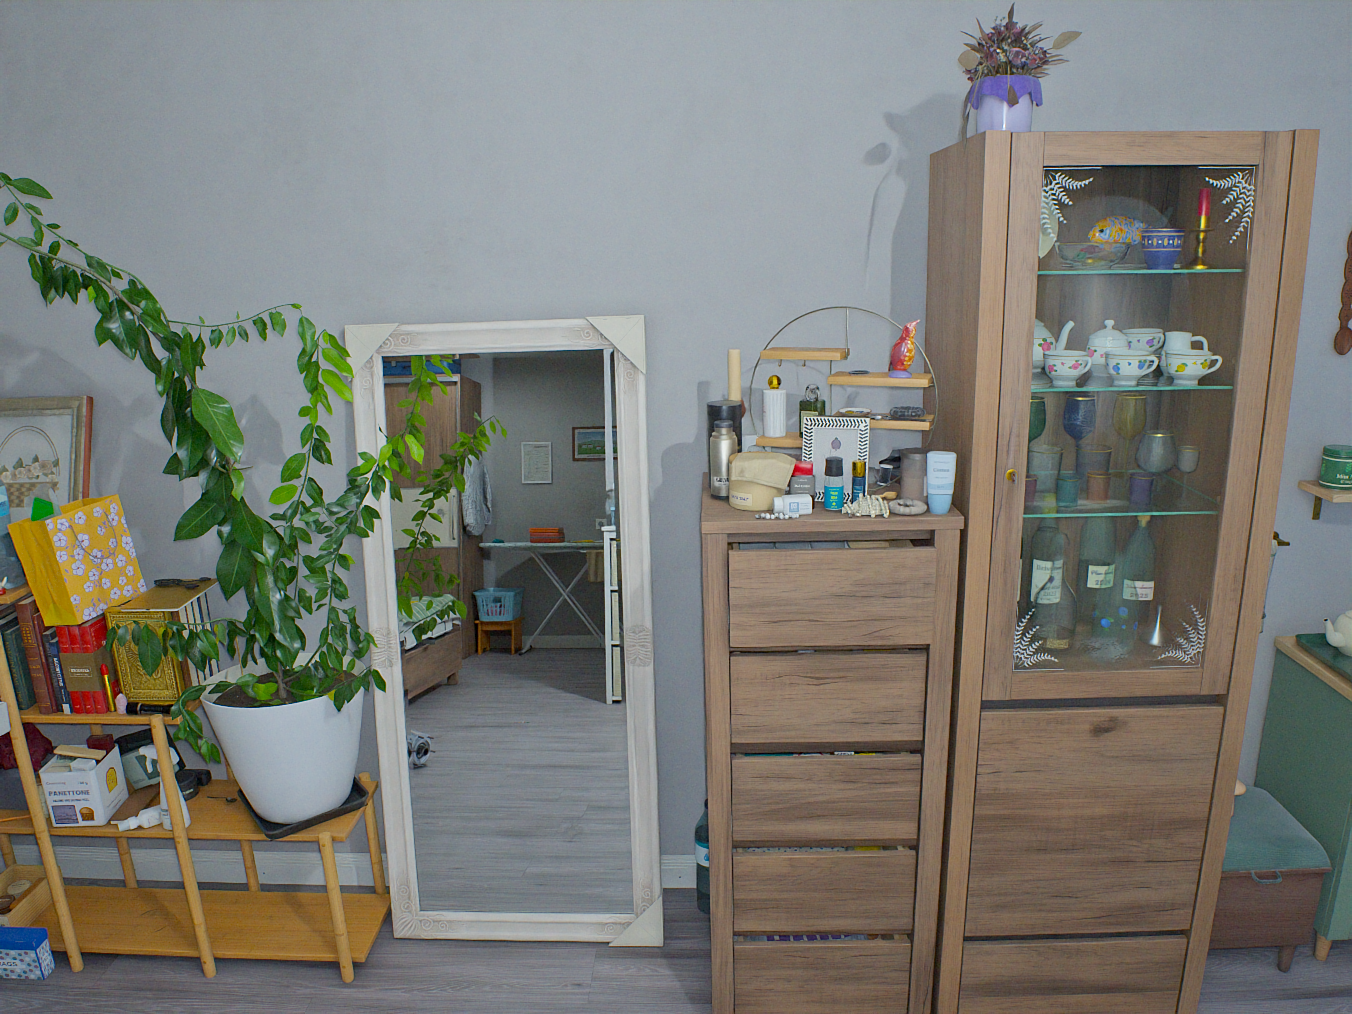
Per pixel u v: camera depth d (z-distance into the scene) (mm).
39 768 2391
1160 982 2078
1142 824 1975
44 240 2314
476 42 2169
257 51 2187
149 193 2278
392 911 2509
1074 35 1618
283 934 2459
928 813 1998
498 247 2288
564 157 2230
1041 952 2065
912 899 2068
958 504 1890
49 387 2411
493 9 2150
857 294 2290
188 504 2481
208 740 2661
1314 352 2286
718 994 2135
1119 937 2066
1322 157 2169
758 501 1903
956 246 1857
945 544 1845
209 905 2573
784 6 2129
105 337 1879
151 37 2184
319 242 2297
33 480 2391
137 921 2506
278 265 2314
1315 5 2084
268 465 2447
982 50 1710
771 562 1830
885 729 1963
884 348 2320
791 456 2148
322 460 2039
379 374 2339
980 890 2027
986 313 1713
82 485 2367
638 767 2434
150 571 2534
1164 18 2105
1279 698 2453
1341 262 2229
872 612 1849
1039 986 2089
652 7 2139
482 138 2224
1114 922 2040
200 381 2395
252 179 2263
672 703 2582
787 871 2059
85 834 2314
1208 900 2016
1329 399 2314
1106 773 1946
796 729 1970
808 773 1995
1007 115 1697
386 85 2199
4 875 2592
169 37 2183
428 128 2222
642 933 2471
